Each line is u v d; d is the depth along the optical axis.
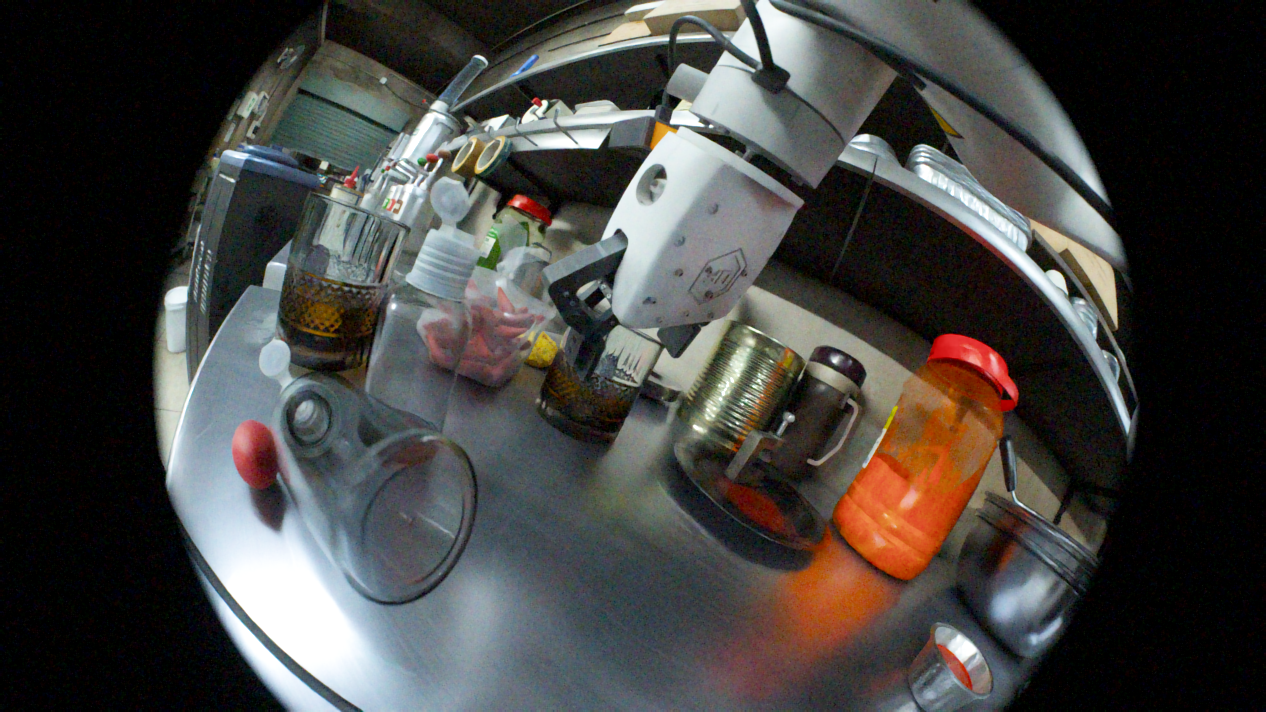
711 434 0.412
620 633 0.082
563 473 0.172
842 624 0.115
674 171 0.101
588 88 0.551
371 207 0.580
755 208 0.116
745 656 0.084
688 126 0.284
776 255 0.552
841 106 0.066
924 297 0.322
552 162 0.577
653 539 0.150
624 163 0.470
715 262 0.138
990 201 0.129
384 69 1.636
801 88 0.065
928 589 0.179
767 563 0.168
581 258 0.130
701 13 0.236
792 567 0.172
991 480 0.310
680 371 0.653
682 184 0.101
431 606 0.055
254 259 0.237
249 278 0.239
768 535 0.181
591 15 1.112
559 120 0.387
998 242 0.126
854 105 0.065
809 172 0.094
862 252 0.349
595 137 0.358
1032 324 0.139
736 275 0.160
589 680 0.057
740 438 0.406
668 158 0.103
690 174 0.098
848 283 0.468
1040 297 0.102
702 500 0.225
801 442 0.418
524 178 0.768
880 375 0.471
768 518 0.232
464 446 0.141
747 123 0.083
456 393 0.186
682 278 0.138
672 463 0.272
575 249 0.811
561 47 1.135
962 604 0.143
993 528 0.151
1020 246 0.117
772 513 0.247
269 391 0.060
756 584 0.141
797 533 0.227
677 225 0.110
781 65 0.061
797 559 0.185
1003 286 0.158
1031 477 0.233
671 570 0.130
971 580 0.145
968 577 0.154
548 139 0.408
